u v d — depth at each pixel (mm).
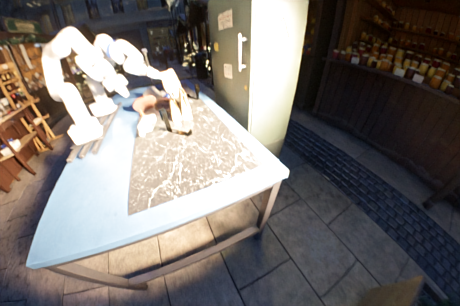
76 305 487
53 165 1478
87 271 347
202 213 368
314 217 999
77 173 450
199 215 367
